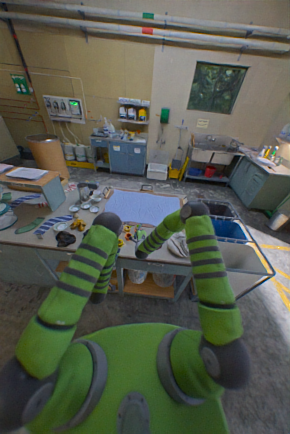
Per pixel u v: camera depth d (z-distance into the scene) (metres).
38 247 0.985
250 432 0.980
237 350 0.328
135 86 3.095
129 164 3.614
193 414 0.395
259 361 1.259
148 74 2.957
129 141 3.264
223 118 3.342
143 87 3.095
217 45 2.636
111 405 0.394
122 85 3.102
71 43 2.762
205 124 3.445
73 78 3.092
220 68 2.907
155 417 0.385
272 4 2.313
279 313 1.572
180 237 1.091
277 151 3.096
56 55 2.885
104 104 3.346
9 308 1.390
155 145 3.846
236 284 1.183
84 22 2.460
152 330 0.528
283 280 1.884
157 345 0.497
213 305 0.367
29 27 2.677
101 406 0.391
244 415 1.031
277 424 1.014
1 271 1.336
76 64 2.946
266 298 1.684
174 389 0.393
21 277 1.391
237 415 1.029
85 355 0.402
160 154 3.977
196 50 2.696
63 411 0.311
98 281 0.570
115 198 1.485
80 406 0.353
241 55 2.691
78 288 0.352
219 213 1.795
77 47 2.790
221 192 3.612
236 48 2.641
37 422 0.289
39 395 0.276
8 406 0.249
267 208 2.976
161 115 3.138
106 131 3.479
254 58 2.702
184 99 3.175
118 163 3.620
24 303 1.432
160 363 0.447
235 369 0.309
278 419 1.031
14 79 3.171
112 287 0.723
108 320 1.387
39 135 2.902
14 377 0.270
